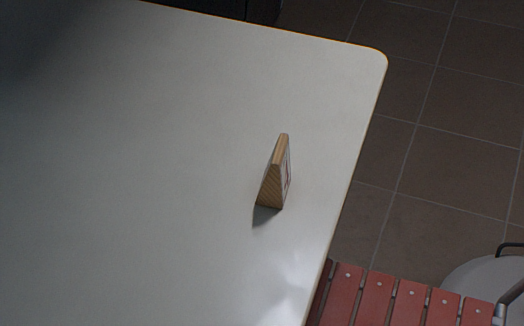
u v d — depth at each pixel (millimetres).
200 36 1297
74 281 982
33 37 1304
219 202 1062
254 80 1223
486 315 1291
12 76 1240
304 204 1057
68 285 979
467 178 2106
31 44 1292
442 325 1281
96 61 1260
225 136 1144
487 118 2255
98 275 988
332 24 2553
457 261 1930
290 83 1217
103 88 1218
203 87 1215
